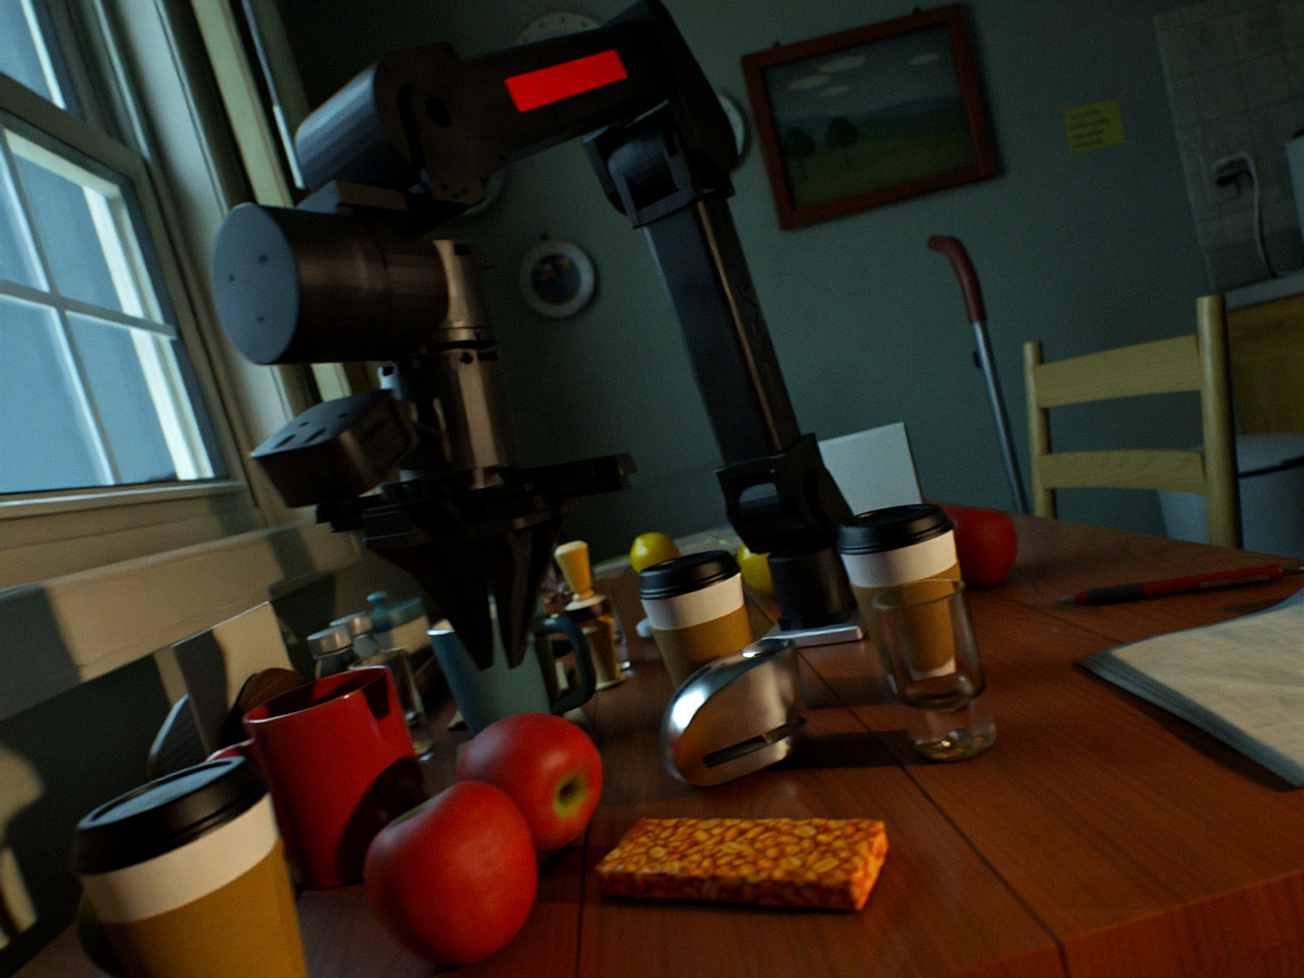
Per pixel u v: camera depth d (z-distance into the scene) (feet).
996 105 6.112
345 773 1.442
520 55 1.436
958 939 0.902
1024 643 1.719
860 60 6.007
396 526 1.293
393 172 1.199
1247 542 5.198
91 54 3.881
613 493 6.203
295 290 1.020
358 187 1.136
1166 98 6.177
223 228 1.081
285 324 1.044
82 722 2.166
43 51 3.893
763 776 1.429
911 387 6.259
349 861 1.446
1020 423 6.329
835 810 1.248
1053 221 6.209
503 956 1.102
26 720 1.985
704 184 1.879
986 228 6.186
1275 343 5.884
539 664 1.825
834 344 6.198
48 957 1.484
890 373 6.240
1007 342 6.269
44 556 2.504
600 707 2.063
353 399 1.107
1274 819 0.958
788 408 2.042
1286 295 5.634
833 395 6.231
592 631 2.167
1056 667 1.554
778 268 6.126
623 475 1.209
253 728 1.442
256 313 1.075
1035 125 6.140
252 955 0.987
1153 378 3.508
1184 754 1.144
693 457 6.213
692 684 1.434
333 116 1.202
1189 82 6.150
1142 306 6.303
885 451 3.045
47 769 2.007
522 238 6.006
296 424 1.091
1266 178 6.244
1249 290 5.925
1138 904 0.881
